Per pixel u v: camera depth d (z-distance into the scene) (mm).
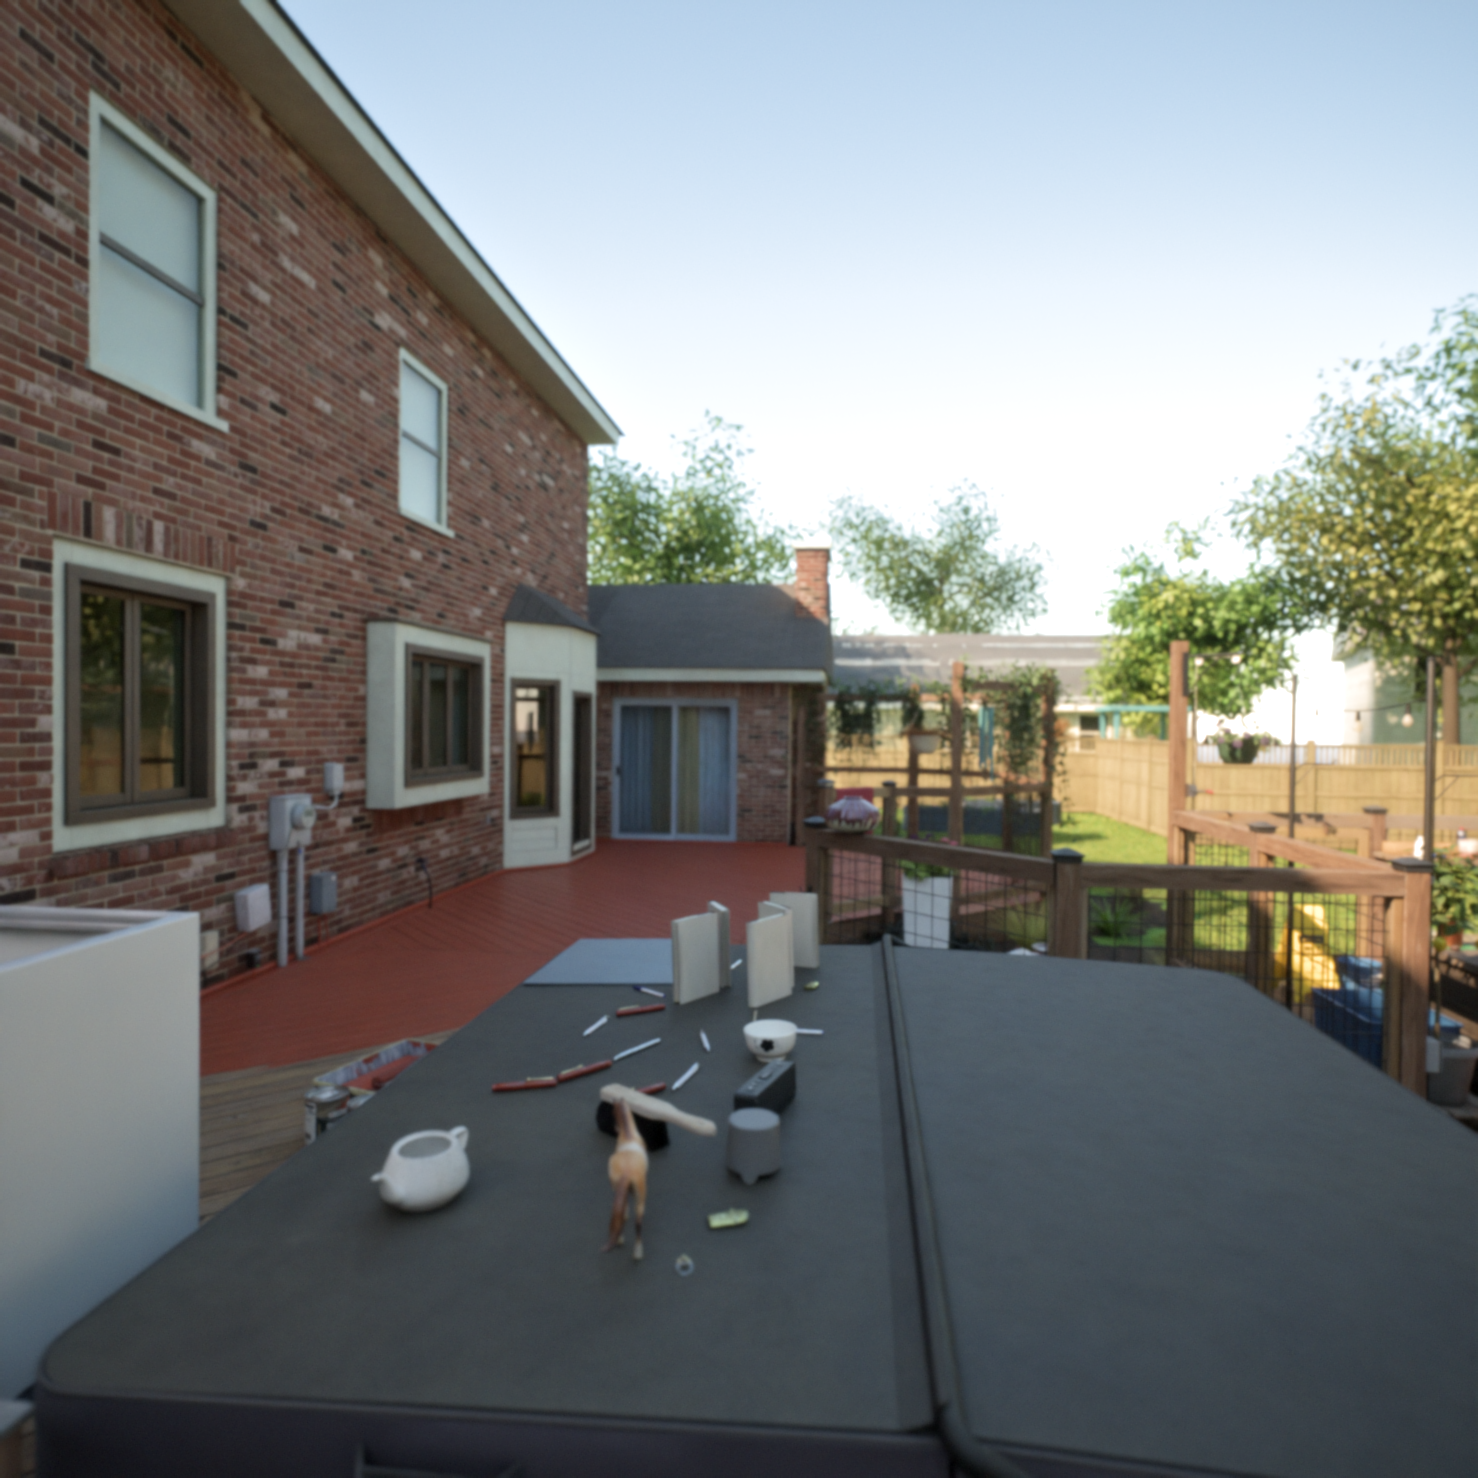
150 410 5271
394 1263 1265
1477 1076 4349
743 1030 2202
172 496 5448
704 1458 951
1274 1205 1431
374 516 7718
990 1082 1880
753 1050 1988
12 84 4393
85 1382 1050
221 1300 1195
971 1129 1655
